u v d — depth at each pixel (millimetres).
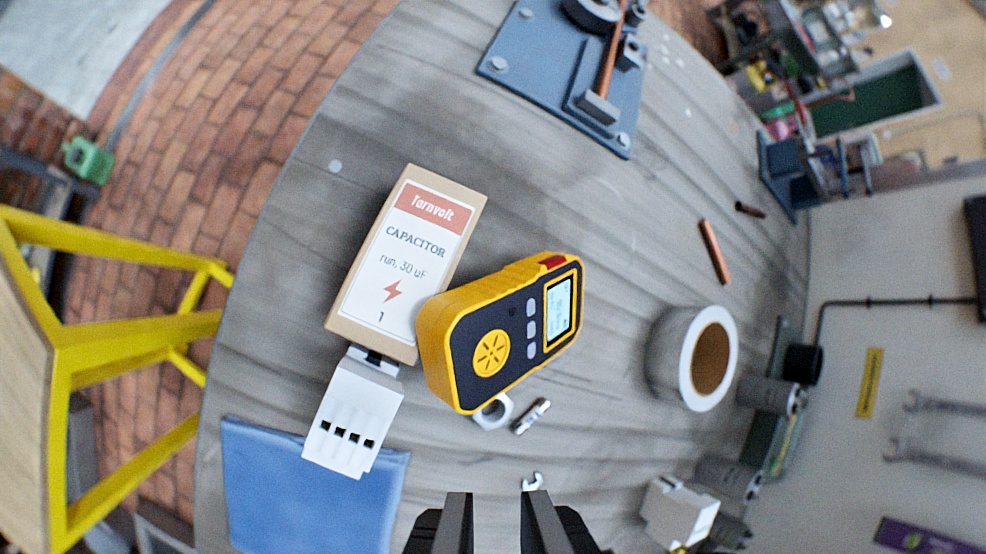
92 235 281
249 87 935
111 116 678
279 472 190
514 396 256
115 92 669
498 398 234
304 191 213
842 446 275
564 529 59
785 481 356
